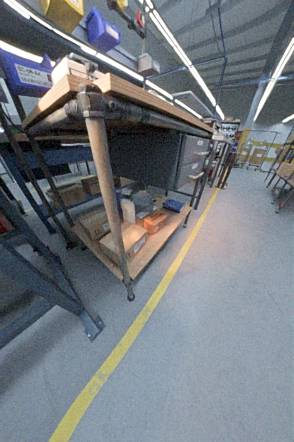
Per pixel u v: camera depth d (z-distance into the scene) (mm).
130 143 523
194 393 326
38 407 296
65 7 292
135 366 393
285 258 809
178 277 723
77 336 466
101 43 427
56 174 1049
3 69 297
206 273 742
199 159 604
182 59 3072
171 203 976
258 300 582
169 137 400
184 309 571
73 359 399
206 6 3495
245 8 3492
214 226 1167
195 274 738
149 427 275
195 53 5784
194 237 1032
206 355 415
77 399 312
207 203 1603
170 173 467
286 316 498
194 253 883
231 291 637
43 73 308
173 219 828
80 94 125
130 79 1034
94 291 642
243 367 370
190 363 397
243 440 263
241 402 304
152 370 383
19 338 431
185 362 401
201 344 448
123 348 441
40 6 306
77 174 2885
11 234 710
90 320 473
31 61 333
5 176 2902
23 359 378
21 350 400
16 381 332
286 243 944
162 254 876
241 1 3211
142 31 573
